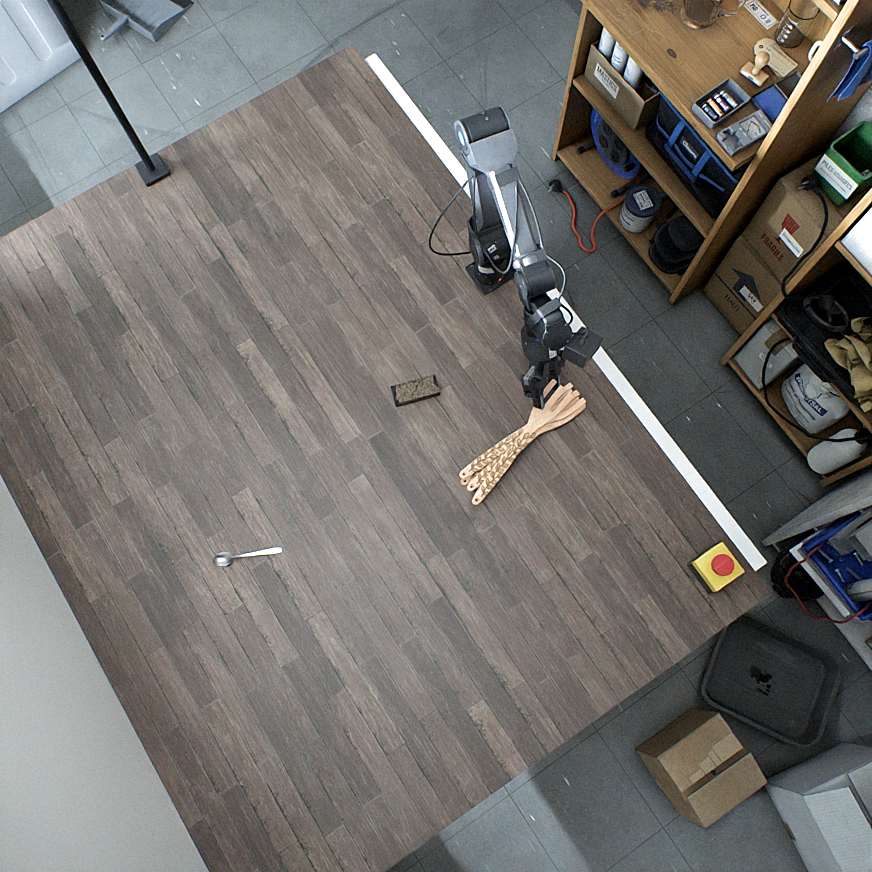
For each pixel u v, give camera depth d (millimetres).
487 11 3017
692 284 2611
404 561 1631
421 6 3028
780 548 2394
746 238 2352
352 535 1647
